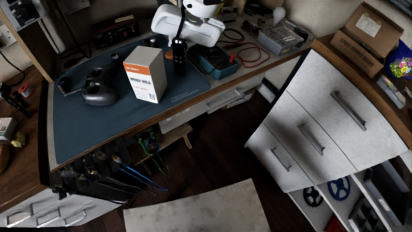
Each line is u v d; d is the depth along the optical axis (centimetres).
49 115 35.7
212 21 39.2
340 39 33.7
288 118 62.3
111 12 58.3
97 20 57.0
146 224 35.0
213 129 120.5
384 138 28.7
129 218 35.3
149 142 47.2
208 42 44.7
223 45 57.0
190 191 94.7
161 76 37.2
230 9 62.6
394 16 34.6
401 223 27.9
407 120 23.3
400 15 32.0
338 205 57.7
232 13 65.1
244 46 57.9
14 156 27.3
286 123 64.5
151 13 70.5
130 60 30.3
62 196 25.2
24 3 19.5
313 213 77.8
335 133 44.3
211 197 40.3
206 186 97.1
